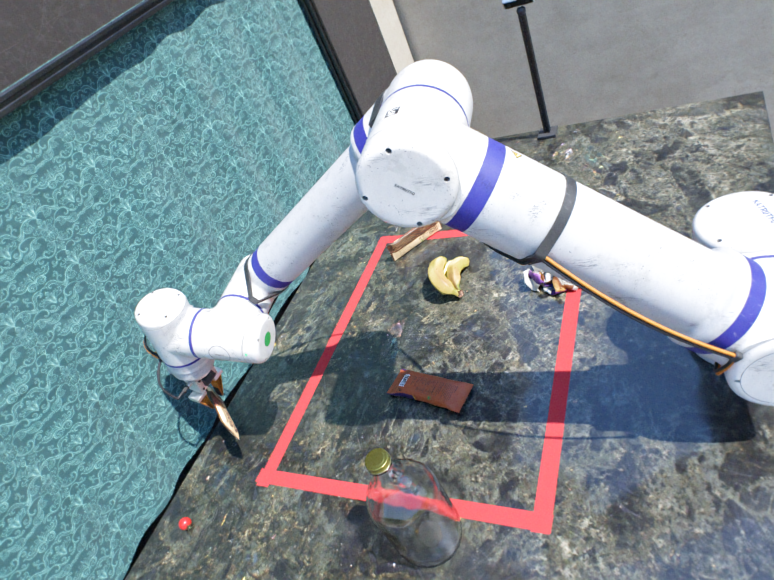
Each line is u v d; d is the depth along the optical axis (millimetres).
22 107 1088
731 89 2459
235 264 1578
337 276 1760
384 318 1532
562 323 1288
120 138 1266
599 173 1643
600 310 1275
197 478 1362
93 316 1197
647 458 996
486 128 2957
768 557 826
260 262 1115
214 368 1273
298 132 1842
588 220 739
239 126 1609
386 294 1604
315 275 1810
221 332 1074
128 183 1280
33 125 1105
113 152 1251
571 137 1837
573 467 1034
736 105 1635
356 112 2094
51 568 1098
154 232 1334
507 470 1078
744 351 796
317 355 1525
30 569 1065
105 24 1245
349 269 1764
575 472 1026
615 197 1539
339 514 1145
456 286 1465
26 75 1095
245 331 1067
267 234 1685
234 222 1581
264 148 1691
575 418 1104
